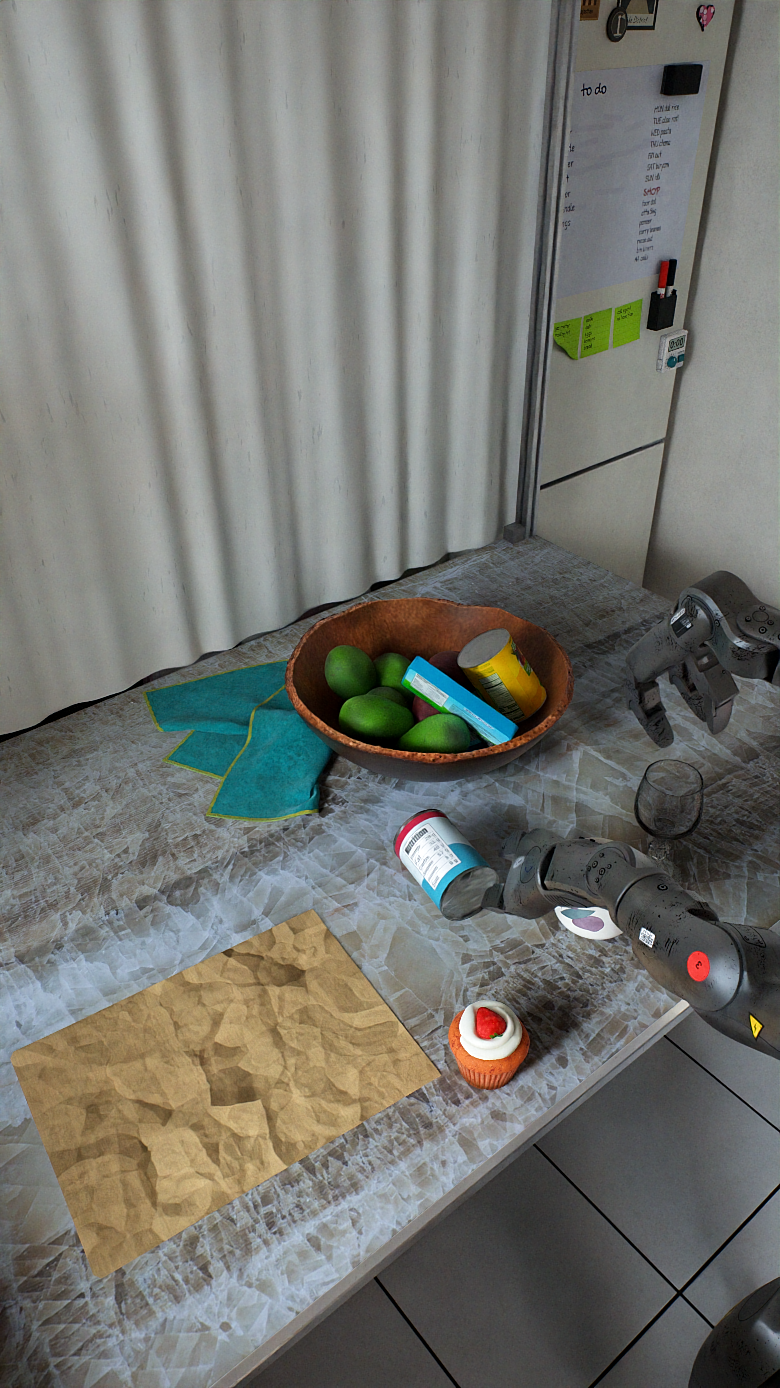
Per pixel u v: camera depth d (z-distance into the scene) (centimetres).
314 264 135.6
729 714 97.1
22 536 127.9
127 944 109.3
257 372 137.2
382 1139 90.8
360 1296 149.4
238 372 135.7
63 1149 90.3
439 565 177.2
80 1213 85.6
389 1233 84.1
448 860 108.9
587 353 183.5
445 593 169.3
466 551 187.6
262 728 137.0
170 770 132.9
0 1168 89.1
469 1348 143.7
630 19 154.8
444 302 153.0
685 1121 171.2
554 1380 140.3
